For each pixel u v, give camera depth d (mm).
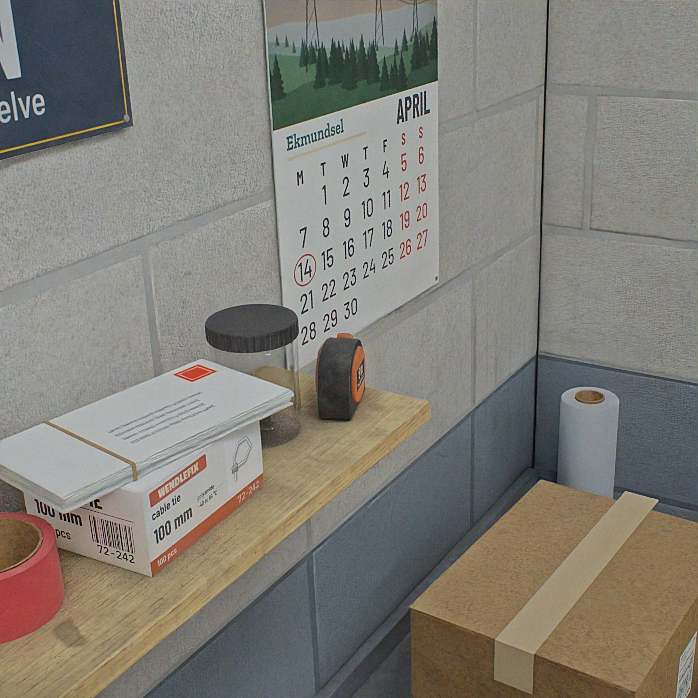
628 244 1683
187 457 792
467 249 1526
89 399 923
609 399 1658
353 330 1280
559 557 1347
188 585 761
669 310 1684
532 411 1871
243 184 1056
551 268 1769
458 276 1519
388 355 1377
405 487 1487
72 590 760
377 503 1422
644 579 1296
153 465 776
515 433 1818
